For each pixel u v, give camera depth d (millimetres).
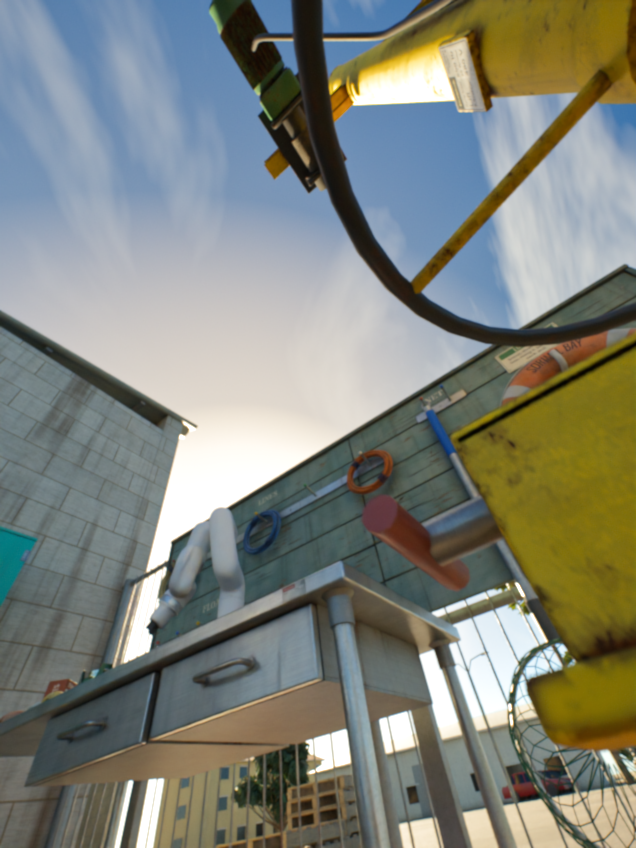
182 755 929
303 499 1789
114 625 2344
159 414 3985
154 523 3085
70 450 2800
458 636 1027
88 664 2175
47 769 895
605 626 101
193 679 726
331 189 400
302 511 1756
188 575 1144
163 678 834
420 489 1429
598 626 102
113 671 912
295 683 635
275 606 724
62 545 2399
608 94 388
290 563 1613
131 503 3002
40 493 2457
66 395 3029
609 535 112
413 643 990
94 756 825
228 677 727
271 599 740
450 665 963
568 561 115
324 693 691
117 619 2372
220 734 821
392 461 1540
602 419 133
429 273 477
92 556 2519
